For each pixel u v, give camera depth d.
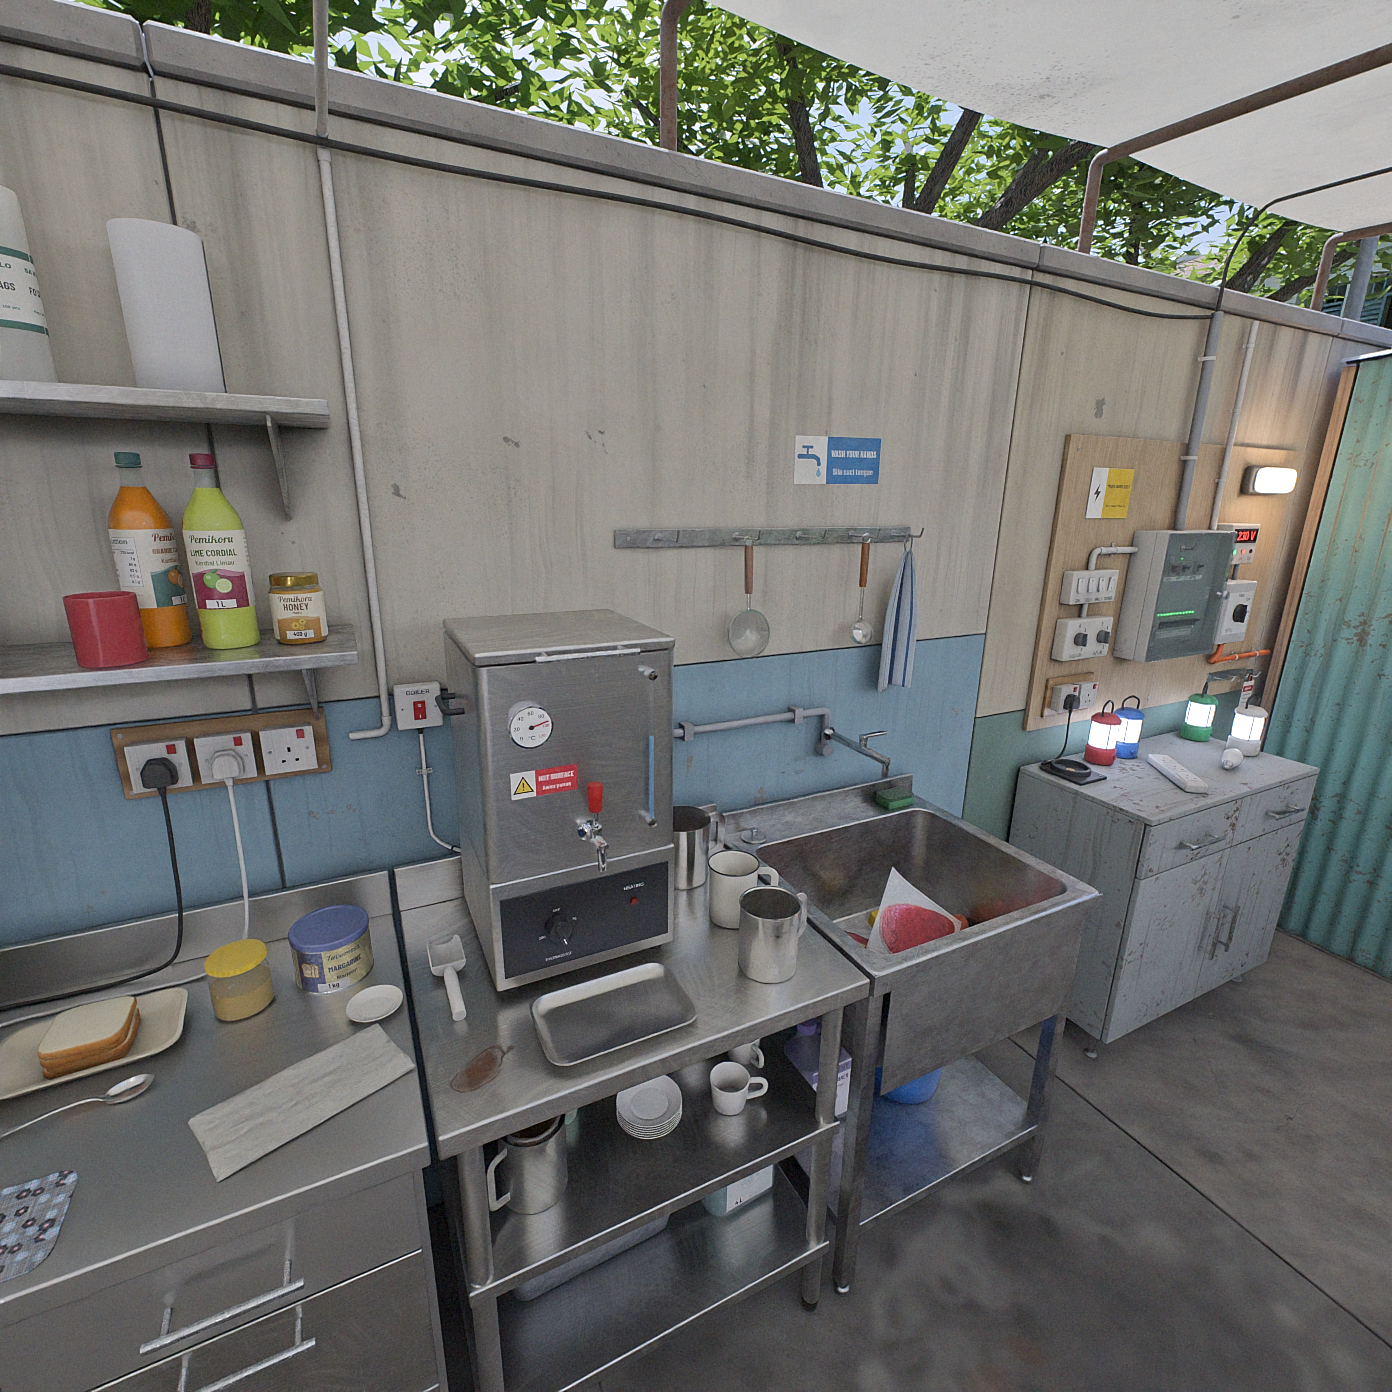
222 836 1.326
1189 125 1.684
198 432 1.159
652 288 1.429
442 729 1.461
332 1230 0.938
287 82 1.085
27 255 0.922
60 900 1.236
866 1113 1.428
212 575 1.075
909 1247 1.669
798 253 1.551
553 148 1.270
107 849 1.248
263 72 1.070
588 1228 1.186
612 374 1.436
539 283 1.333
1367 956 2.680
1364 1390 1.412
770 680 1.808
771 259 1.527
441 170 1.193
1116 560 2.290
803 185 1.498
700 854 1.567
